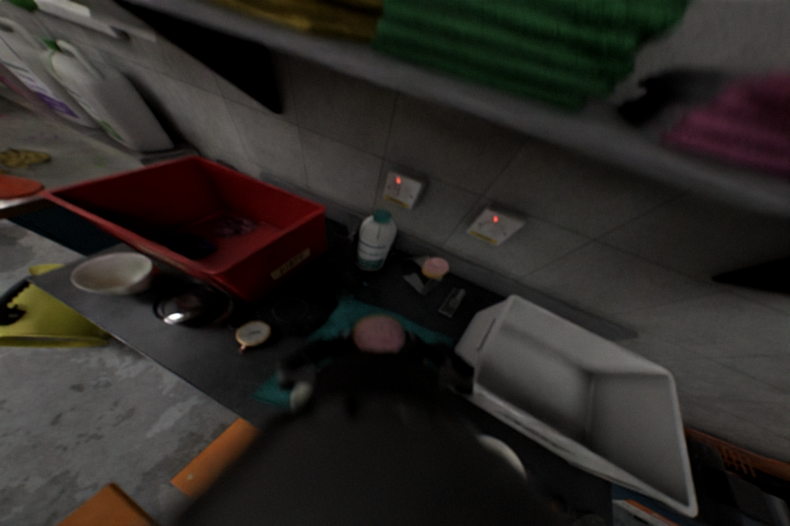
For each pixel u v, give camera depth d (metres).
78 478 0.816
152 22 0.293
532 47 0.144
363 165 0.525
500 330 0.573
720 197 0.298
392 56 0.180
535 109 0.145
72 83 0.546
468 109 0.153
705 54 0.222
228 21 0.177
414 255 0.696
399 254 0.696
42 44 0.607
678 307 0.453
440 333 0.542
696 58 0.225
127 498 0.340
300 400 0.373
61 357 1.034
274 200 0.538
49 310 0.849
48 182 0.630
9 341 0.893
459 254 0.623
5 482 0.781
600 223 0.392
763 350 0.445
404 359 0.114
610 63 0.137
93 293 0.458
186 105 0.638
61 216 0.642
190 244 0.553
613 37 0.126
